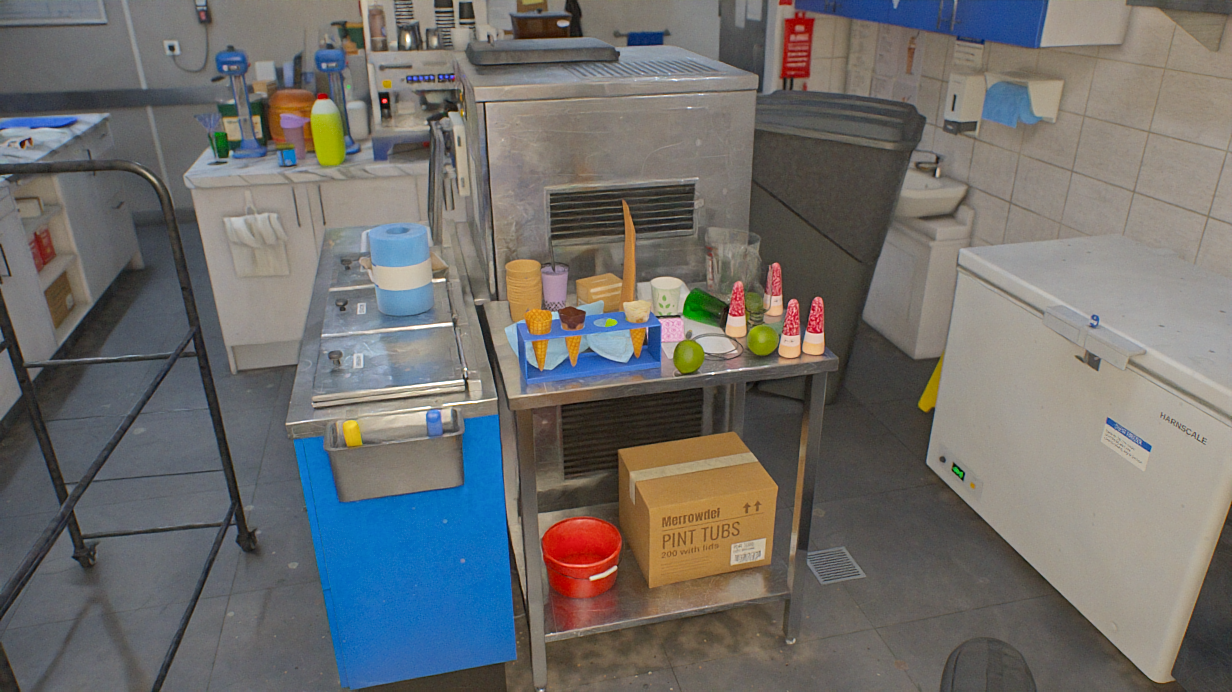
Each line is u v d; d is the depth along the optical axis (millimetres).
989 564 2706
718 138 2336
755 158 3244
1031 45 2854
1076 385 2358
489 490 1939
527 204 2285
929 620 2485
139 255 5180
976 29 3114
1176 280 2520
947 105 3713
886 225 3226
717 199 2408
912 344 4026
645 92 2236
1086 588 2404
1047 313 2354
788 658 2356
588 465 2671
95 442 3399
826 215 3241
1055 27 2825
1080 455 2371
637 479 2331
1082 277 2547
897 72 4243
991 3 3022
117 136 5757
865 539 2822
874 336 4265
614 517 2613
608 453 2664
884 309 4238
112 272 4678
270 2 5648
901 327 4104
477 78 2259
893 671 2312
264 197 3630
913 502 3006
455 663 2122
